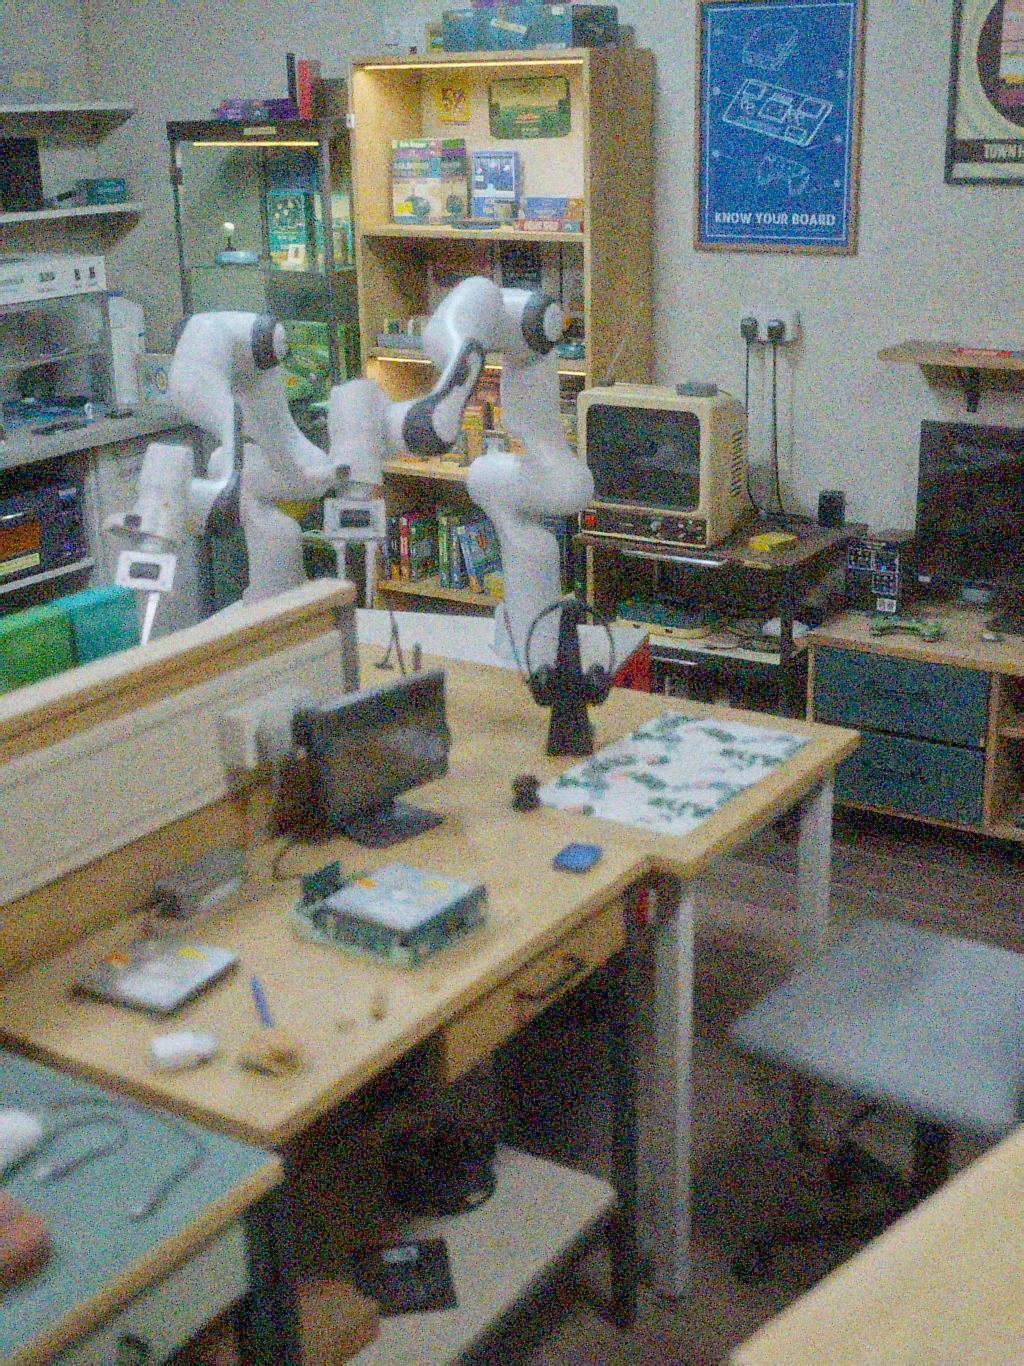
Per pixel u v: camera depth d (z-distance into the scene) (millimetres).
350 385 2932
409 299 4861
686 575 4763
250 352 3301
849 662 4062
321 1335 2180
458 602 5168
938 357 4009
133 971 2055
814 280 4336
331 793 2382
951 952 2716
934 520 4155
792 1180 2957
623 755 2762
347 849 2422
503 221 4590
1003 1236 1463
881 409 4335
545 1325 2626
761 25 4229
